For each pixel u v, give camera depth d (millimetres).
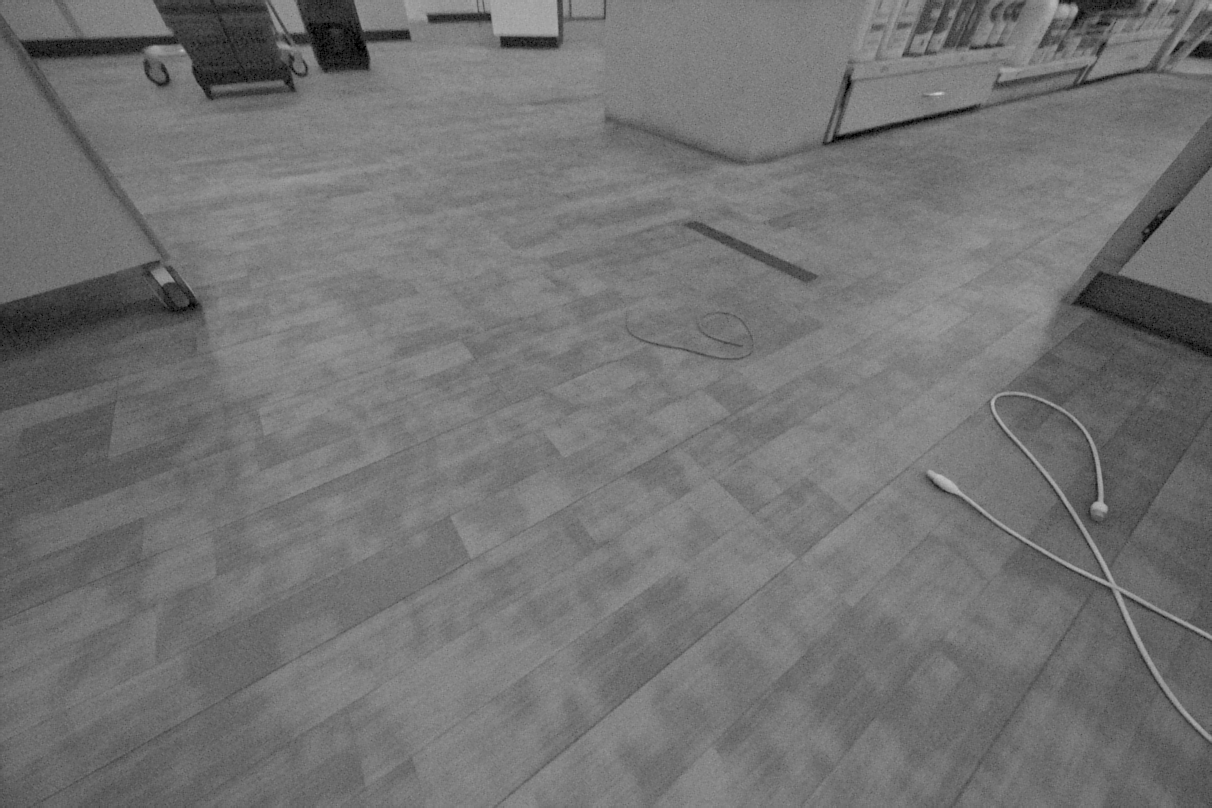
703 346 742
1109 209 1214
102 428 595
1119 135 1816
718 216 1152
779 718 368
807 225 1114
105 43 3274
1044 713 372
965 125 1919
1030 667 397
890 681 388
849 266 956
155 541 478
